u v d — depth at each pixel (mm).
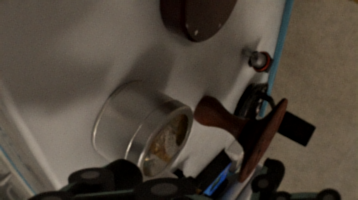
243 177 364
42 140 205
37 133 199
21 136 196
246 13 397
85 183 158
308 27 642
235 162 639
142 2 227
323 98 723
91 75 218
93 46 207
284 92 790
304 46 676
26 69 170
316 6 601
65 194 119
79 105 222
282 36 565
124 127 234
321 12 601
